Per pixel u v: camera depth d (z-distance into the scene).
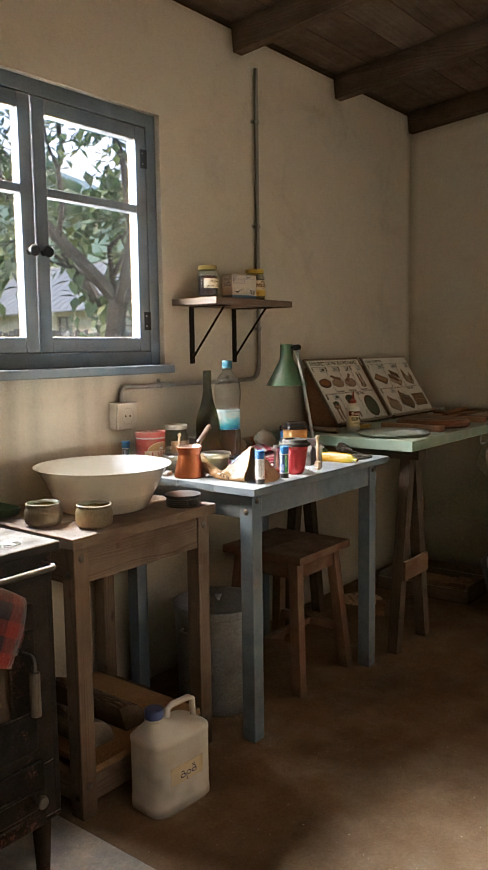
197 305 2.683
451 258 3.928
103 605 2.431
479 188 3.808
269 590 3.238
